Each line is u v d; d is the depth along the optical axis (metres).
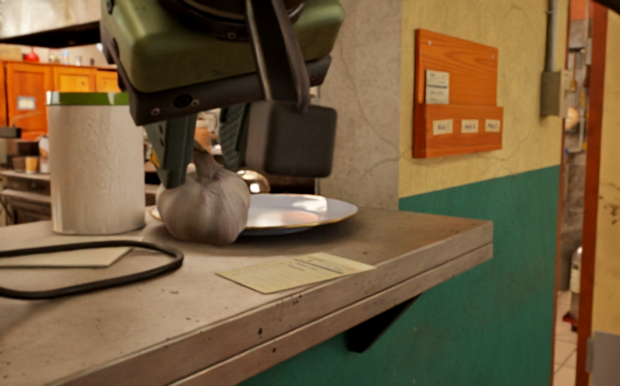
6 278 0.502
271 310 0.439
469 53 1.024
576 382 2.448
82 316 0.406
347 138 0.930
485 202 1.153
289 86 0.196
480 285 1.160
